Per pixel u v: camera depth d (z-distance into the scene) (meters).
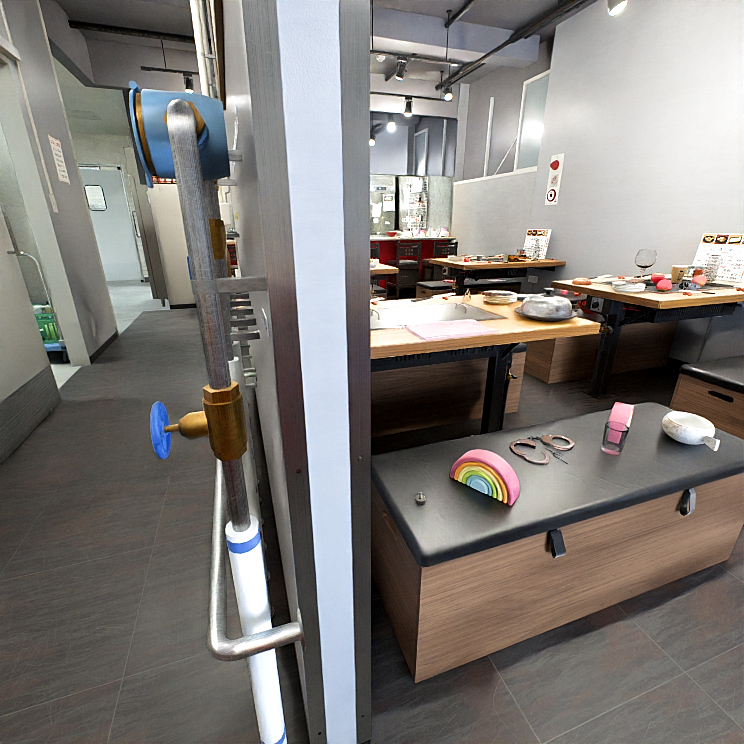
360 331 0.495
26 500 1.598
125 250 7.168
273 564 1.299
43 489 1.664
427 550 0.817
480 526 0.879
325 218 0.437
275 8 0.360
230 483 0.545
